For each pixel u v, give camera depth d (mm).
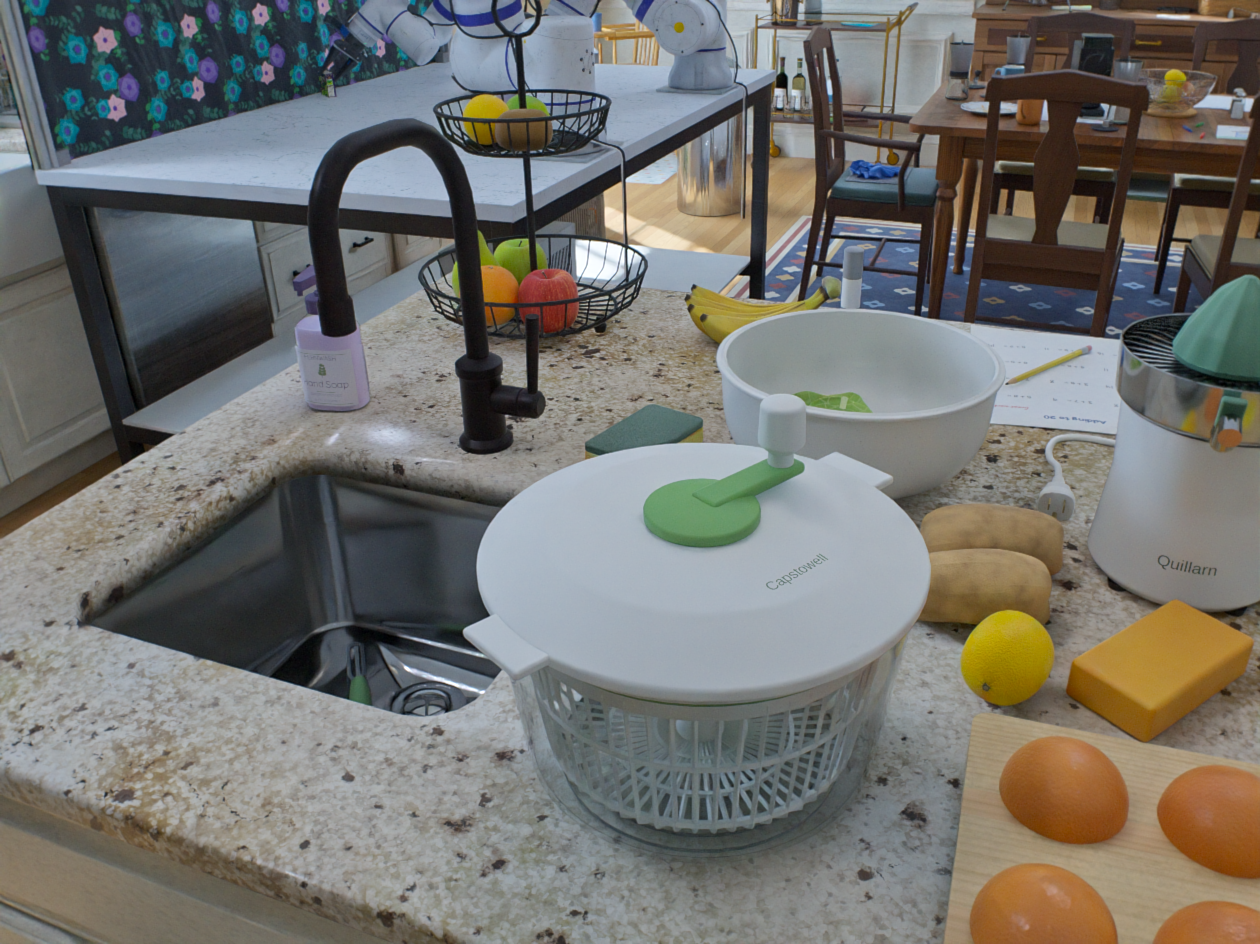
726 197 5260
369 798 662
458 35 2407
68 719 731
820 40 3823
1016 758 625
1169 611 760
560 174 2261
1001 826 604
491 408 1057
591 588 561
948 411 863
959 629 801
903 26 5935
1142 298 4113
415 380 1243
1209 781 588
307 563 1144
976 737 669
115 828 661
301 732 716
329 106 3141
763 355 1064
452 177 945
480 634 552
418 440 1104
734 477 631
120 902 743
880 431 864
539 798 660
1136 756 650
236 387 2954
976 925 536
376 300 3576
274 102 3216
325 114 3018
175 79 2841
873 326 1074
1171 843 588
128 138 2729
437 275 3800
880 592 565
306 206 2237
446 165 932
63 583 882
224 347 3357
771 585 558
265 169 2391
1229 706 716
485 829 638
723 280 3675
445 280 1423
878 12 5940
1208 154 3165
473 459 1064
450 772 681
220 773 683
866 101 6197
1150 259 4551
